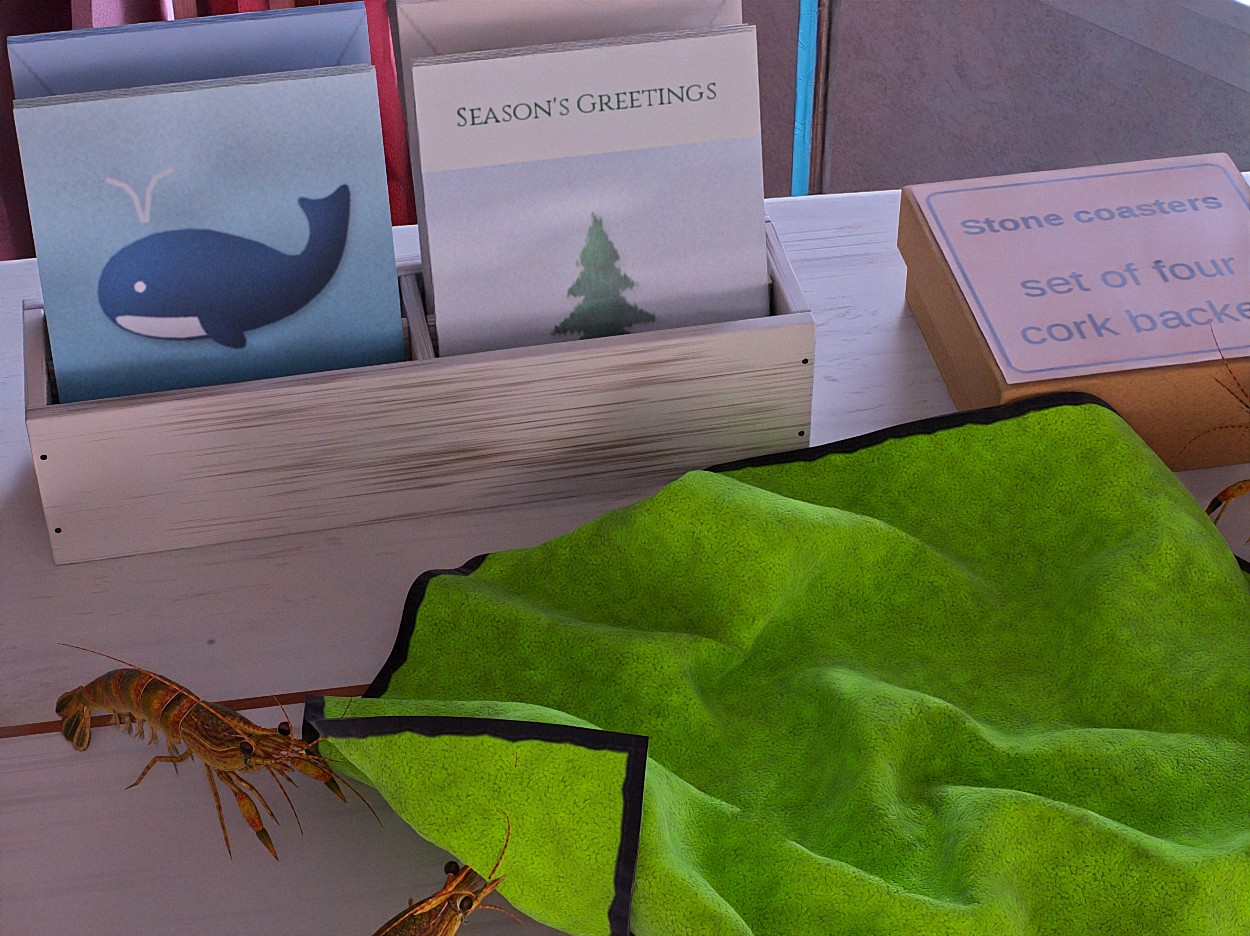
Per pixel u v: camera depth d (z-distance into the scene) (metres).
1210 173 0.886
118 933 0.680
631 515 0.761
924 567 0.773
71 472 0.774
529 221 0.791
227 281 0.779
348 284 0.787
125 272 0.772
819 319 0.898
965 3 2.175
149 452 0.775
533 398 0.792
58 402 0.793
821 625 0.768
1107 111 2.112
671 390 0.801
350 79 0.764
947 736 0.714
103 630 0.773
